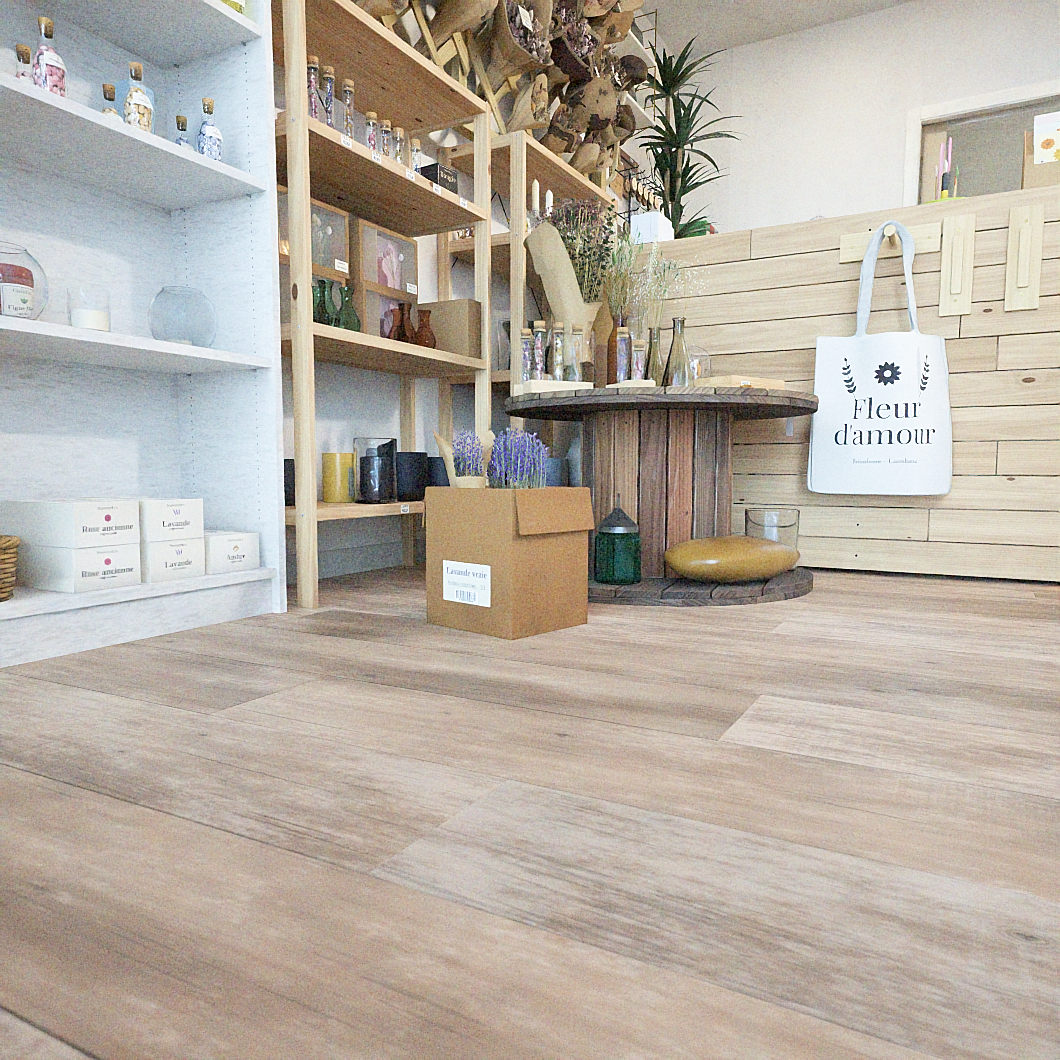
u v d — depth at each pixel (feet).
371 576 6.873
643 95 14.047
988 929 1.663
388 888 1.802
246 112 4.991
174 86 5.273
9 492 4.555
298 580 5.358
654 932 1.637
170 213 5.371
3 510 4.327
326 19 5.521
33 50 4.595
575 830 2.089
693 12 13.859
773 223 14.857
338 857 1.944
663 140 13.278
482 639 4.382
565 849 1.986
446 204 6.588
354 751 2.660
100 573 4.209
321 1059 1.291
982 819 2.177
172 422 5.437
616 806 2.236
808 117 14.460
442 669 3.732
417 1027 1.362
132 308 5.157
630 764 2.551
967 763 2.585
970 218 6.509
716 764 2.556
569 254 6.591
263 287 5.025
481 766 2.529
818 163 14.428
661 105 14.820
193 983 1.479
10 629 3.789
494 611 4.429
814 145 14.441
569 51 8.263
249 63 4.951
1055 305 6.321
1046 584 6.573
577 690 3.389
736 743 2.751
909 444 6.487
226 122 5.077
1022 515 6.513
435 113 6.946
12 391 4.549
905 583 6.585
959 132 18.499
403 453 6.401
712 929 1.649
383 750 2.670
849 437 6.663
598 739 2.782
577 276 6.273
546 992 1.451
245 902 1.747
